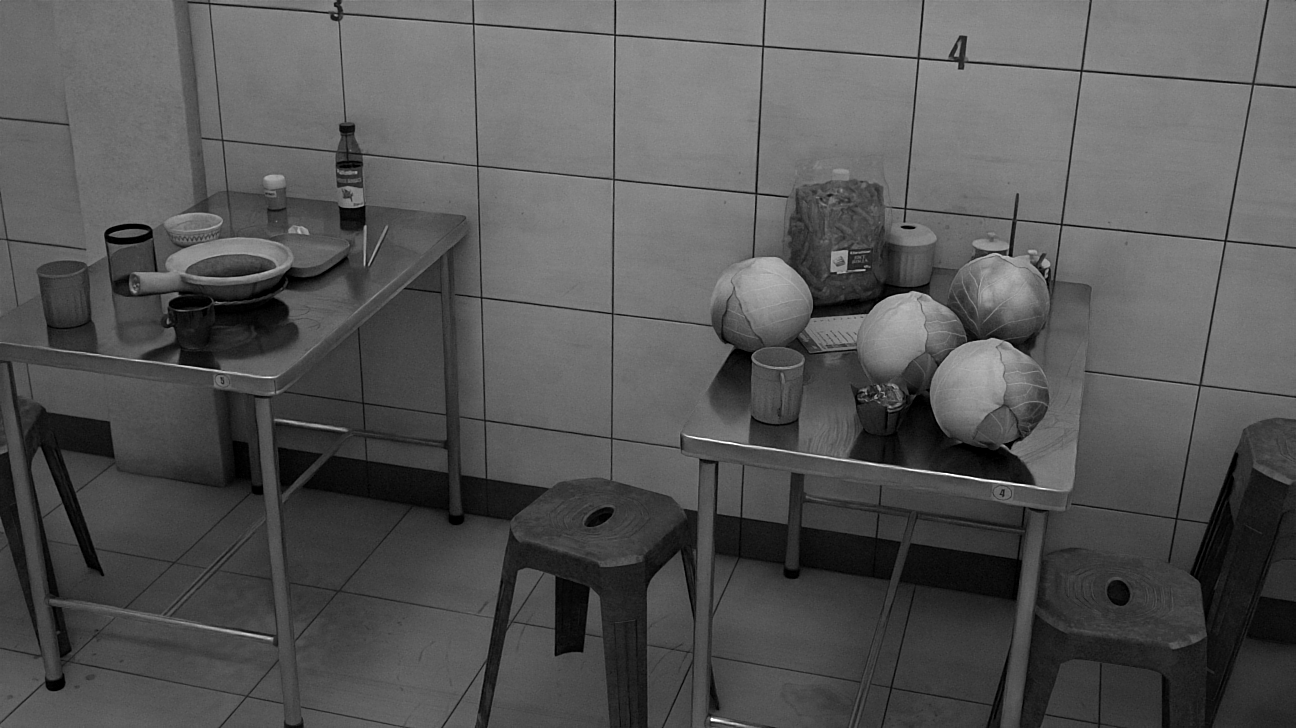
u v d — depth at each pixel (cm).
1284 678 316.1
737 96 313.9
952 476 233.0
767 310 263.6
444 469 368.7
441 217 338.0
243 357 267.9
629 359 343.8
